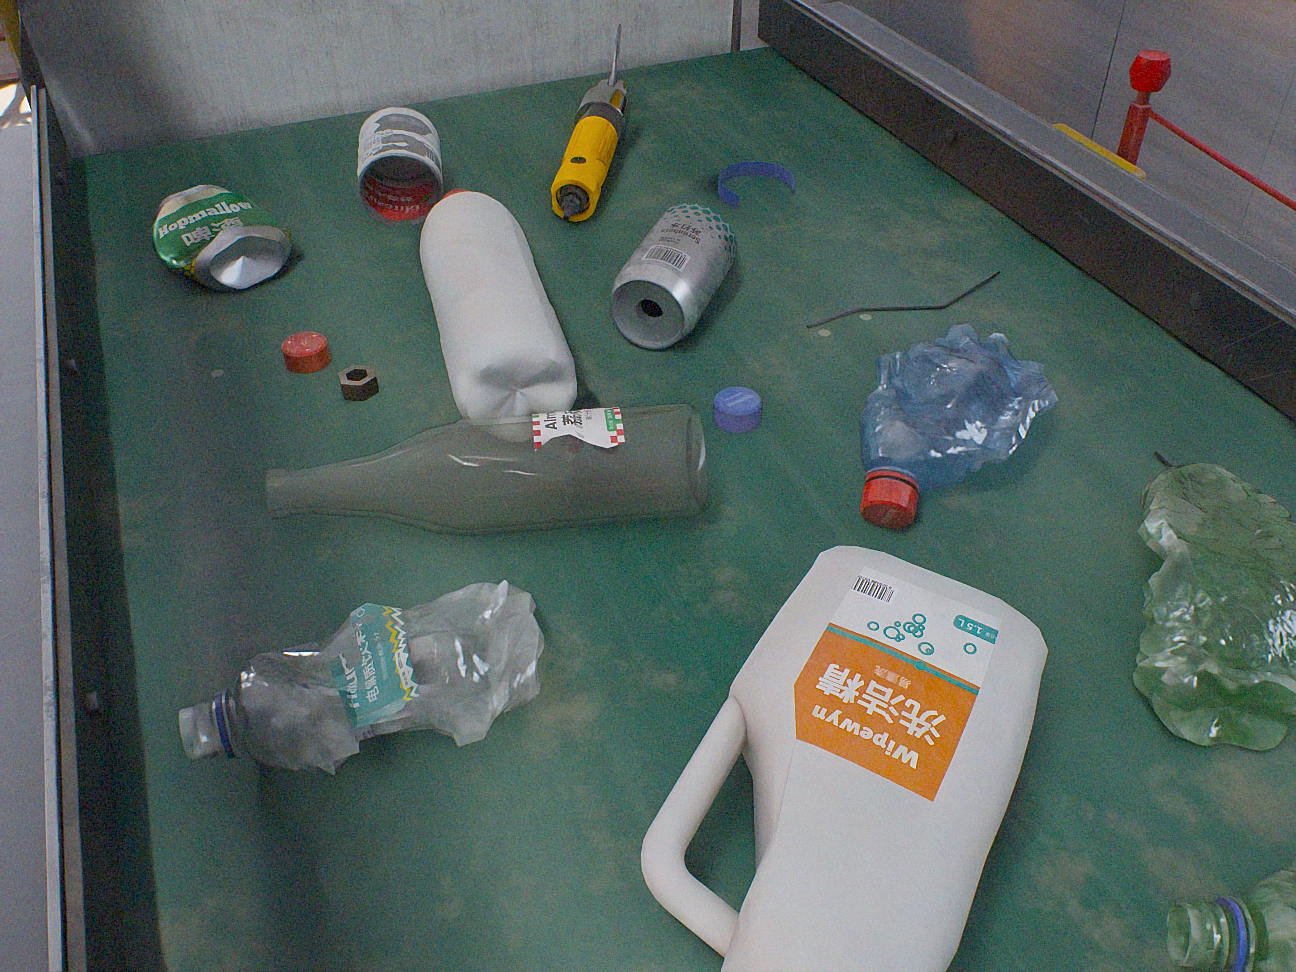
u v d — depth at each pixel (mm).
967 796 485
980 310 873
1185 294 818
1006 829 532
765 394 793
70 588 574
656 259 808
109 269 932
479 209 839
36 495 672
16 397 747
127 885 515
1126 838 528
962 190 1025
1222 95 2491
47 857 453
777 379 807
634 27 1330
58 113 1155
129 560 674
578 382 806
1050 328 853
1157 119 1091
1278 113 2375
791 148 1094
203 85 1190
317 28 1198
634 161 1076
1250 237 2517
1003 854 522
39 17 1095
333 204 1015
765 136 1116
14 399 745
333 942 493
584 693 595
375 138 973
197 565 670
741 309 877
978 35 3185
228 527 695
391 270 926
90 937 438
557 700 592
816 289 898
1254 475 723
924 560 668
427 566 668
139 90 1170
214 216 943
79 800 478
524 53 1300
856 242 955
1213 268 798
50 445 659
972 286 894
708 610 639
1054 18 2899
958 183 1035
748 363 822
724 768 511
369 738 575
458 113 1164
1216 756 562
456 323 745
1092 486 716
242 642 624
